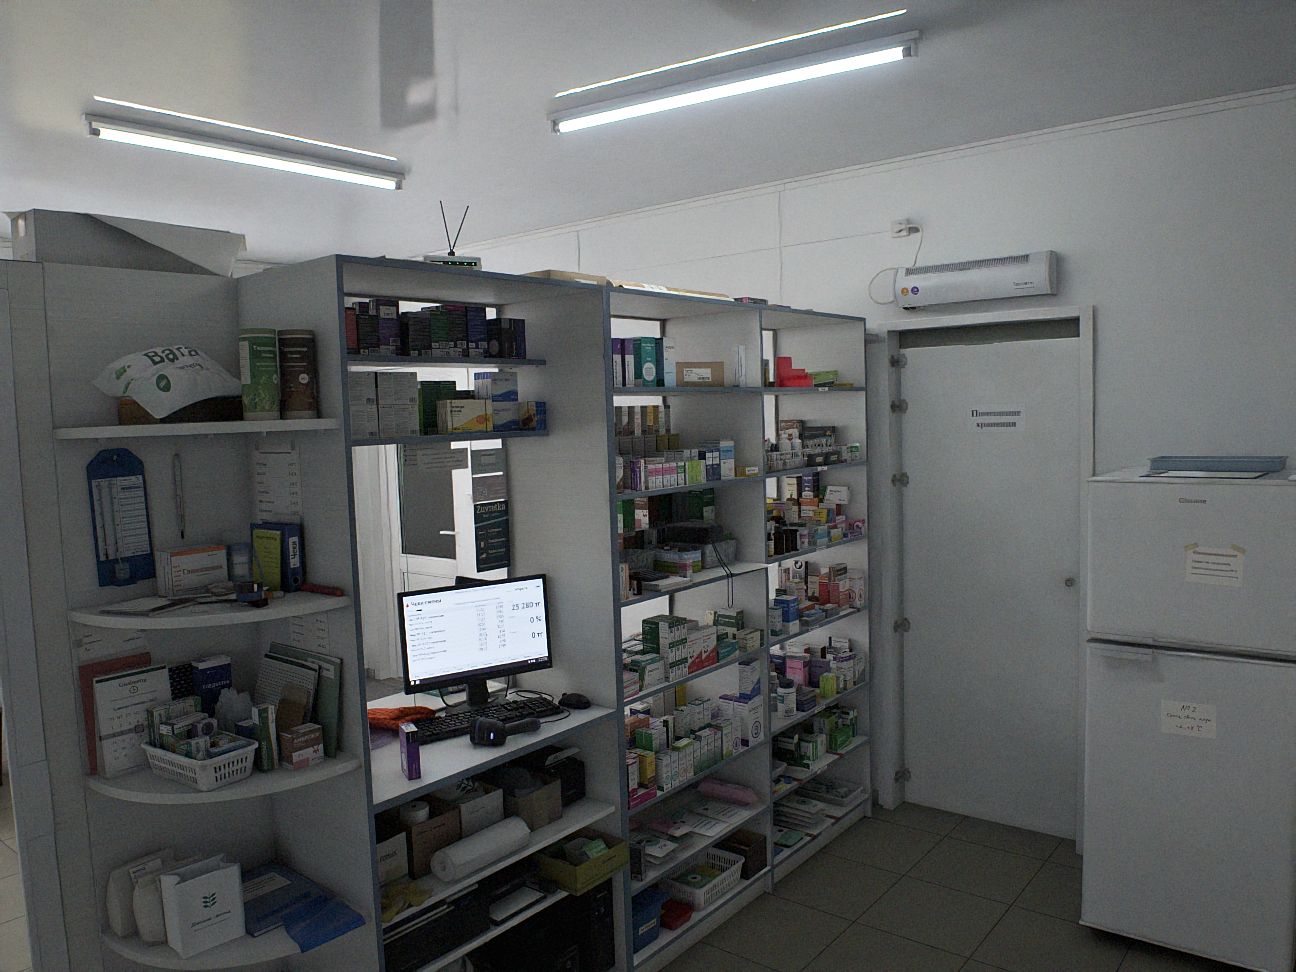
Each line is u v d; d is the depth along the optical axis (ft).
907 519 13.347
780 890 11.339
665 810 11.140
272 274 7.112
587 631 9.173
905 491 13.333
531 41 8.366
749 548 11.104
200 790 6.286
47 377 6.404
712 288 14.851
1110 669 9.596
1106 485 9.494
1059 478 12.005
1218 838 9.059
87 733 6.591
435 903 7.659
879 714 13.620
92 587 6.663
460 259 8.725
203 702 7.070
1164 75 9.600
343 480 6.725
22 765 6.300
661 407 11.490
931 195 12.544
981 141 11.999
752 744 10.883
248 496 7.572
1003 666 12.642
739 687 10.937
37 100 9.184
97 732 6.578
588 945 9.028
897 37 8.428
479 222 16.194
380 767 7.670
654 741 9.705
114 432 6.101
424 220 15.850
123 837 6.845
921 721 13.442
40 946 6.383
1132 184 11.003
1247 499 8.709
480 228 16.715
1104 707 9.659
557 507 9.295
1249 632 8.777
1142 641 9.324
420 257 19.168
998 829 12.716
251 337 6.400
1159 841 9.406
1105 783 9.703
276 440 7.250
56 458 6.461
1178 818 9.279
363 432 7.814
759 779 11.267
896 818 13.213
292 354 6.599
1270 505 8.593
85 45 7.926
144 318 6.903
